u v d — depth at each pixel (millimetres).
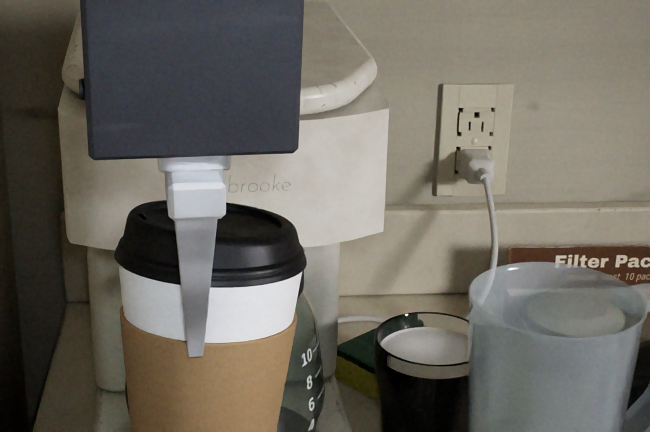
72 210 630
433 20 1038
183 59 302
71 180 623
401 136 1077
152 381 372
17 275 1091
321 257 831
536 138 1091
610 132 1096
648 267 1046
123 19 294
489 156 1068
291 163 618
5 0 993
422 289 1099
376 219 658
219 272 356
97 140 309
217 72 306
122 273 374
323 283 839
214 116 312
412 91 1061
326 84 615
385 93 1059
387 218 1068
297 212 630
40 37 1009
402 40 1042
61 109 621
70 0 999
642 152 1107
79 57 660
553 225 1087
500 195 1109
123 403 837
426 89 1062
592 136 1096
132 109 306
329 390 861
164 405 373
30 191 1061
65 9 1002
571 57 1064
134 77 302
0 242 1017
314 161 622
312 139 617
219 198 317
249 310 364
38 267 1091
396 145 1080
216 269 356
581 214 1086
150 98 306
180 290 358
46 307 1107
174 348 364
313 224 636
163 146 313
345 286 1090
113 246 629
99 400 842
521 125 1084
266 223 393
